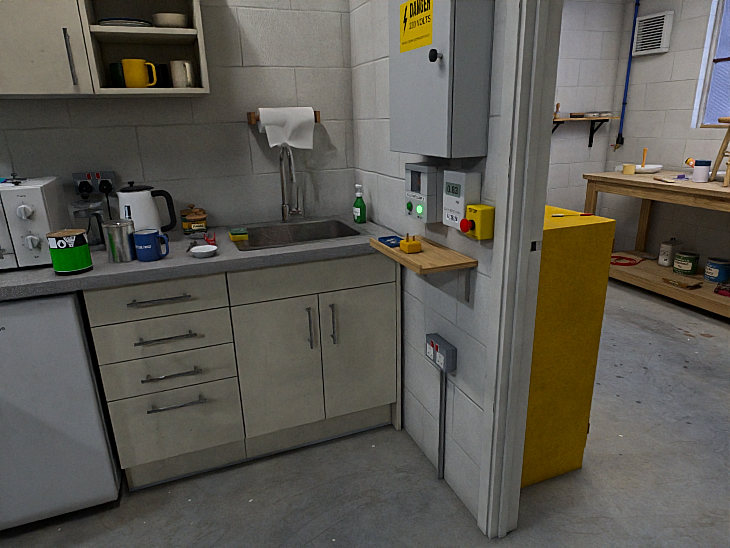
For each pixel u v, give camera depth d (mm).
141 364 1710
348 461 2027
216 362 1809
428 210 1574
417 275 1892
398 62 1513
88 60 1638
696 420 2233
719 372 2633
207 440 1884
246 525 1721
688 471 1920
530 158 1257
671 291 3521
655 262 4085
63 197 1862
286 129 2081
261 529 1702
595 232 1629
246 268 1710
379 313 2006
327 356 1973
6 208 1544
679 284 3491
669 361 2762
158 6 1876
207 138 2100
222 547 1634
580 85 4392
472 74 1286
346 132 2313
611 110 4598
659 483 1863
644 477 1895
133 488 1895
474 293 1531
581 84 4393
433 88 1341
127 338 1668
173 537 1679
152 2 1866
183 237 2021
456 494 1836
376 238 1918
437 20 1276
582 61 4329
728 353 2834
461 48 1255
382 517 1739
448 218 1499
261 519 1745
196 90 1763
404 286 2020
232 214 2227
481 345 1534
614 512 1734
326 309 1913
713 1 3660
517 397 1500
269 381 1910
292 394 1964
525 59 1185
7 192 1534
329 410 2050
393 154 1945
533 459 1836
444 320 1738
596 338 1776
